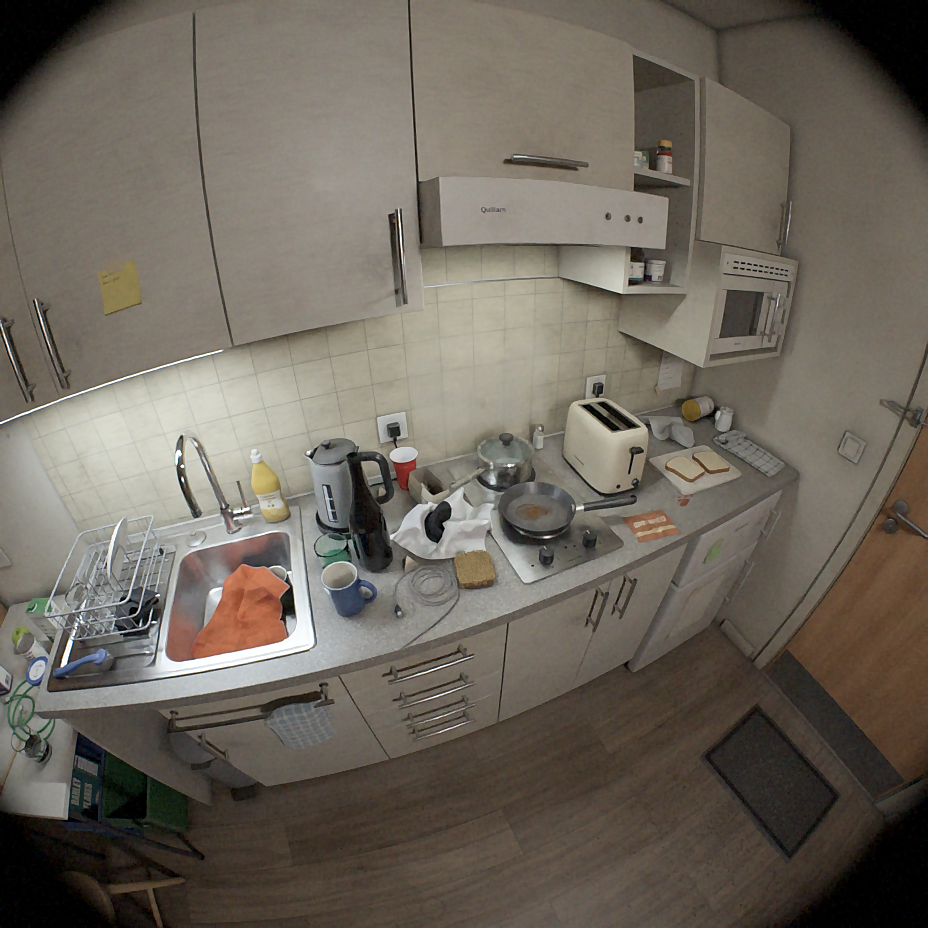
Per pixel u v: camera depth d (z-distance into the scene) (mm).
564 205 607
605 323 1260
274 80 427
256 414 1004
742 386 1331
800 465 1144
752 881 664
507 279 1068
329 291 654
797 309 1016
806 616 1158
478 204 563
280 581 957
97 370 543
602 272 933
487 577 869
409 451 1177
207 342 612
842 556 992
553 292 1137
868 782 753
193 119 413
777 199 879
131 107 354
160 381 854
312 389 1032
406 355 1082
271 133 476
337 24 403
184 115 402
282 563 1094
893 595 801
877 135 514
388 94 502
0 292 386
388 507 1119
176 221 490
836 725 965
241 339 635
